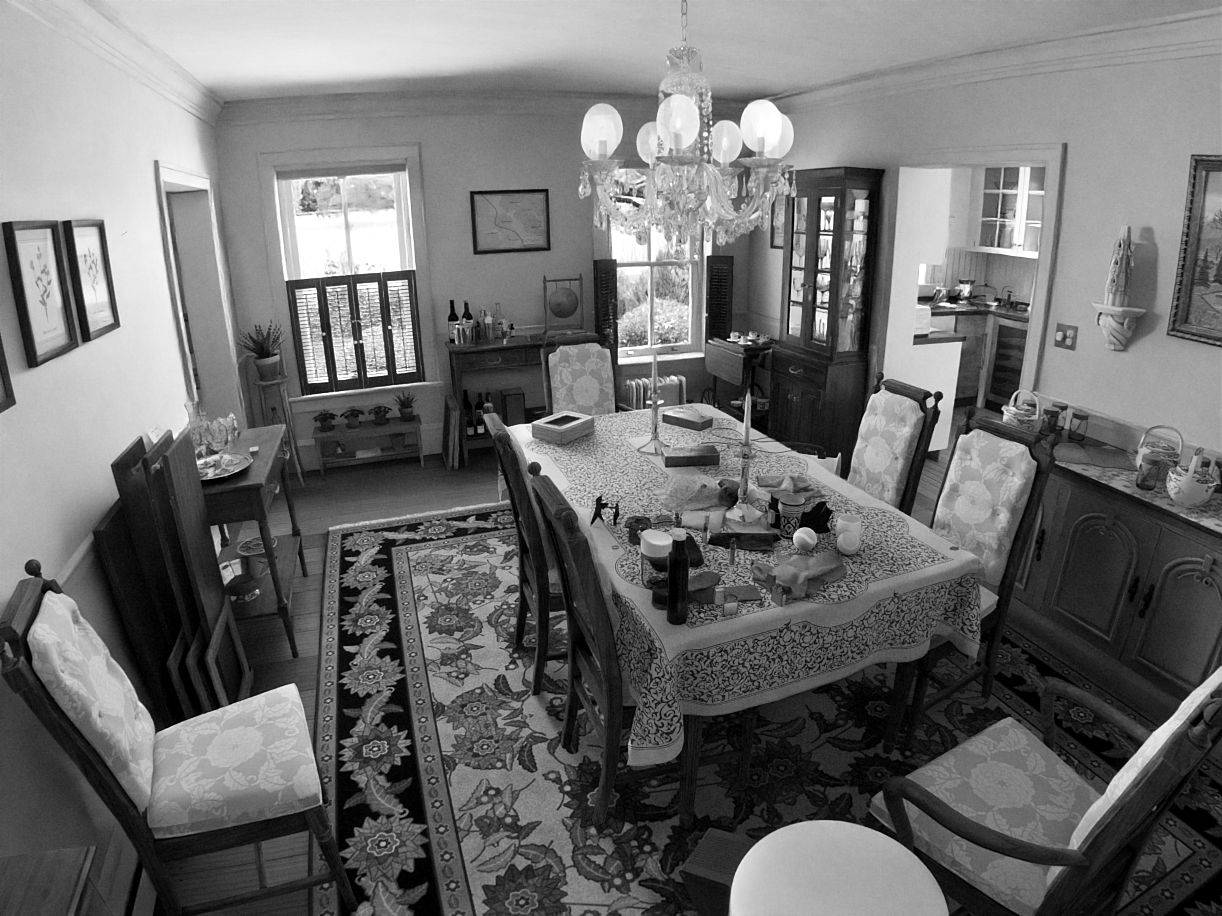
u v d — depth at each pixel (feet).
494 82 13.113
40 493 4.873
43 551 4.794
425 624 9.491
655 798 6.509
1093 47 7.748
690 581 5.756
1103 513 7.618
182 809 4.371
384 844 5.925
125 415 7.054
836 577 5.735
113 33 6.398
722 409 18.849
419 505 13.526
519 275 15.812
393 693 8.055
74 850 2.839
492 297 15.766
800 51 10.637
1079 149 8.488
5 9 4.329
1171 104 7.044
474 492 14.122
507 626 9.448
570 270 16.190
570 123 15.021
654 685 5.010
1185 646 6.642
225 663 7.249
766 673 5.425
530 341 15.300
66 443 5.473
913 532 6.552
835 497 7.413
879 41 9.645
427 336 15.487
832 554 5.959
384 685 8.196
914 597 5.769
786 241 14.264
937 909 2.982
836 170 12.183
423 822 6.199
